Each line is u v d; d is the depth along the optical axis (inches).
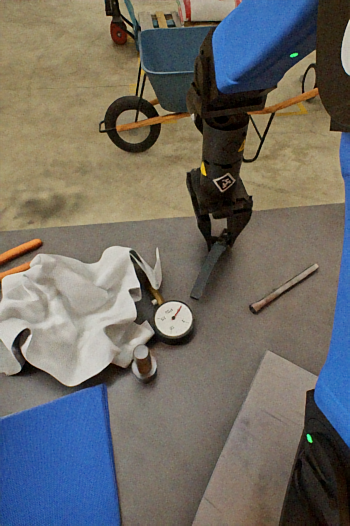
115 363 15.99
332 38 5.62
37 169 84.08
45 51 130.50
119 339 16.77
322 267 20.19
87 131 95.46
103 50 132.49
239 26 10.47
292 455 13.44
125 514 12.81
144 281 19.52
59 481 13.37
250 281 19.52
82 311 17.61
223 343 17.05
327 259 20.58
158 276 17.43
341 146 6.47
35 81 114.86
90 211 74.47
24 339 14.52
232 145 15.46
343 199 76.89
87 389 15.50
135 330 16.75
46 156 87.63
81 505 12.91
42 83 114.06
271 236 21.83
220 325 17.69
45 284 16.54
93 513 12.74
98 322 16.75
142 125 78.85
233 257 20.69
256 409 14.50
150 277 17.76
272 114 76.33
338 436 8.75
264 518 12.28
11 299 15.73
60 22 149.35
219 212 17.84
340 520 9.27
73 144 91.26
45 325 15.95
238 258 20.64
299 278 19.21
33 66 122.07
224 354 16.68
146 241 21.56
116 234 21.96
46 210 74.51
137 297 17.42
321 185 80.13
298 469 12.54
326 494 9.24
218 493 12.67
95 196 77.71
